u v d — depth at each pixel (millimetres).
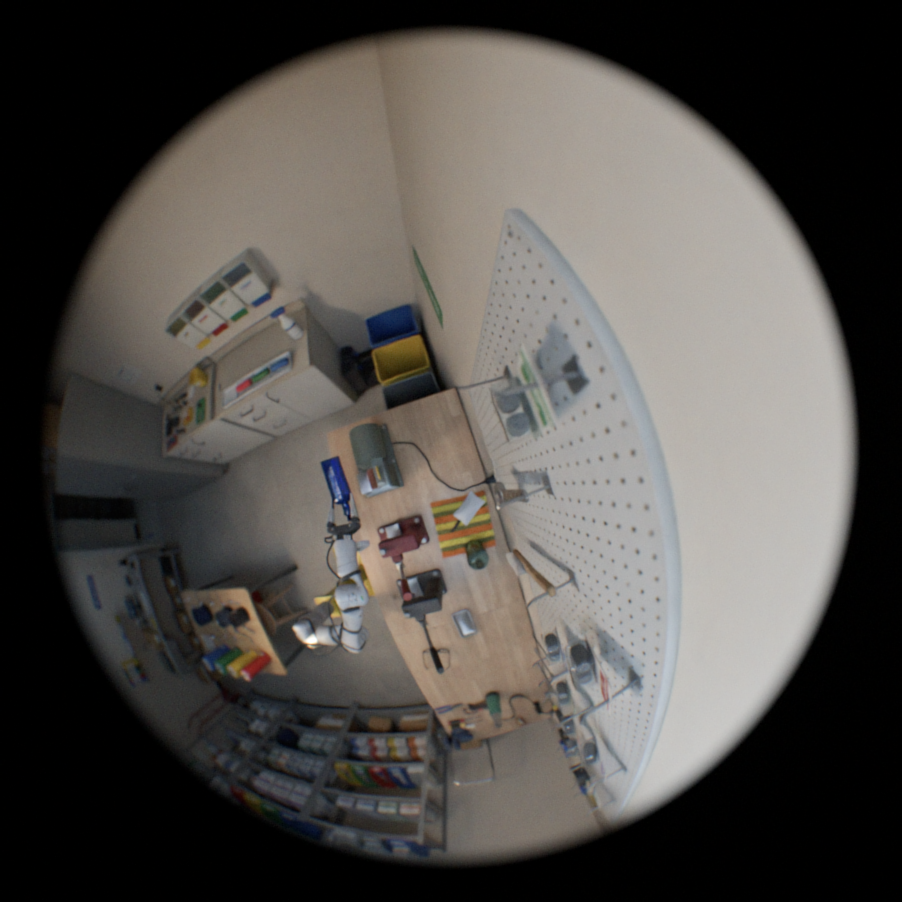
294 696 1581
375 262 1179
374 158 540
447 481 1098
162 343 741
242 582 1811
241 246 644
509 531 968
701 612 105
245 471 1991
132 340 515
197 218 344
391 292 1485
